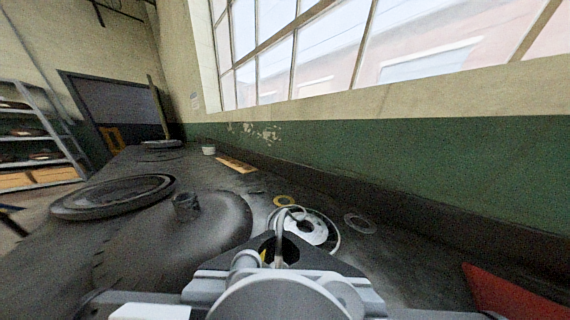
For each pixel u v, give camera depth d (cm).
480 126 21.9
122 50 204.3
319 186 47.7
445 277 21.3
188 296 5.6
